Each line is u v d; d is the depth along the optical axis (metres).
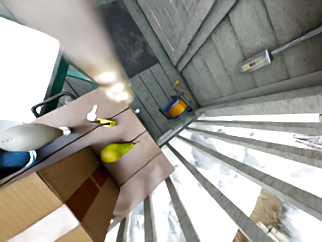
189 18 0.511
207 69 0.652
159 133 0.840
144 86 0.798
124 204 0.277
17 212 0.120
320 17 0.260
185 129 0.747
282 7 0.295
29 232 0.122
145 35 0.802
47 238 0.127
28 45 0.242
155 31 0.793
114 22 0.723
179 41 0.657
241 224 0.166
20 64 0.238
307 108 0.309
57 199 0.132
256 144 0.279
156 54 0.832
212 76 0.653
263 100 0.412
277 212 1.321
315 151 0.191
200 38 0.543
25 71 0.240
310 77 0.326
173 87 0.868
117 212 0.271
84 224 0.145
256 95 0.493
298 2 0.272
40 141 0.155
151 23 0.776
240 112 0.521
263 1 0.319
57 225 0.131
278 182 0.184
